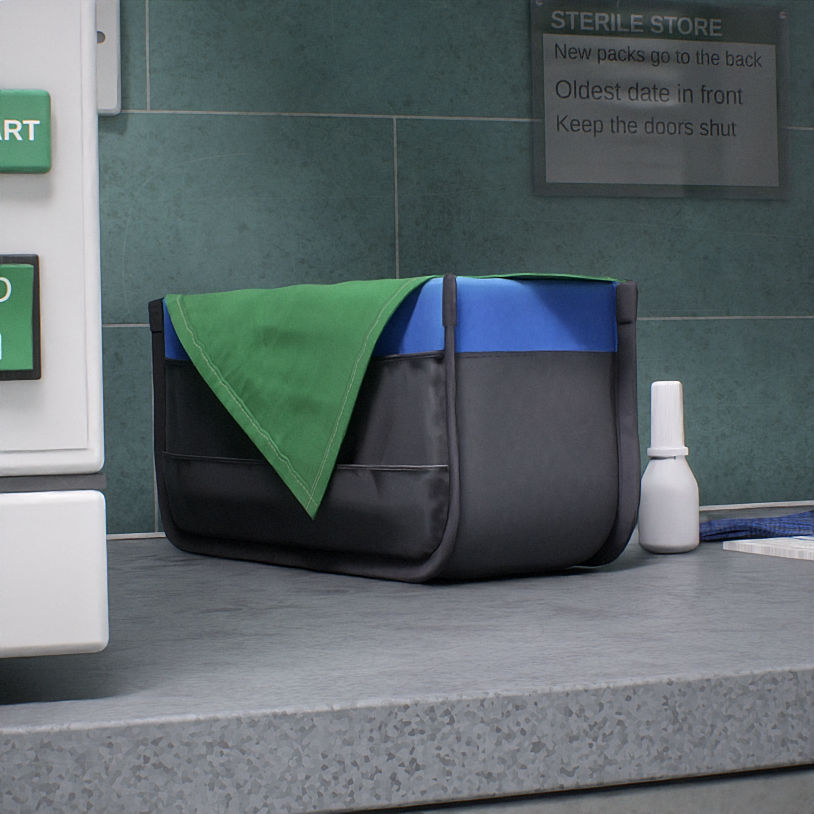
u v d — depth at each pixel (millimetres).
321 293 1003
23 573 625
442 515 934
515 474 941
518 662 701
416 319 944
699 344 1356
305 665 703
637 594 893
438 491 933
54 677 684
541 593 905
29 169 619
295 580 978
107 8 1207
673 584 929
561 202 1320
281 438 1011
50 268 626
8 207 621
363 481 960
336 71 1266
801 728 680
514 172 1308
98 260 633
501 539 943
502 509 938
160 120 1228
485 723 640
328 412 979
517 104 1309
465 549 938
